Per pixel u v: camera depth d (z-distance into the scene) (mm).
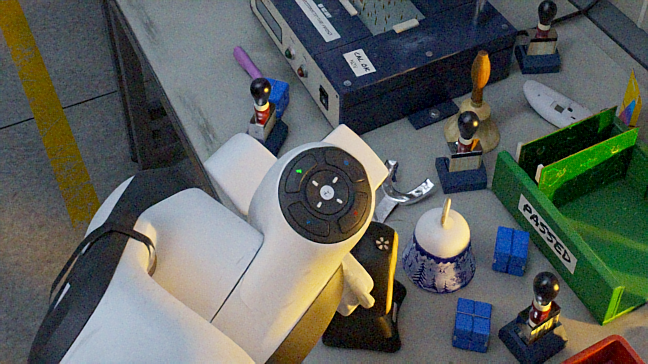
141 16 1468
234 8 1495
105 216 622
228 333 616
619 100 1367
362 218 627
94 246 539
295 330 626
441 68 1289
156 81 1356
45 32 2769
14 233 2208
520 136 1299
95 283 481
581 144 1216
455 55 1287
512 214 1185
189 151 1270
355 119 1256
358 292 790
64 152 2405
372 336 1020
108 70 2652
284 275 617
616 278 1043
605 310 1053
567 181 1165
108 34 2097
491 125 1278
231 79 1364
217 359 427
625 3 1509
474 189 1217
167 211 626
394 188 1199
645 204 1206
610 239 1159
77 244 2188
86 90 2585
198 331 452
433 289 1091
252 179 816
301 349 633
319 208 618
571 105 1325
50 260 2153
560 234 1092
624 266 1130
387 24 1372
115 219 578
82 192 2306
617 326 1075
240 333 616
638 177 1207
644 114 1347
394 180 1213
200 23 1461
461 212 1189
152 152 2245
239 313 618
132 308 462
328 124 1300
